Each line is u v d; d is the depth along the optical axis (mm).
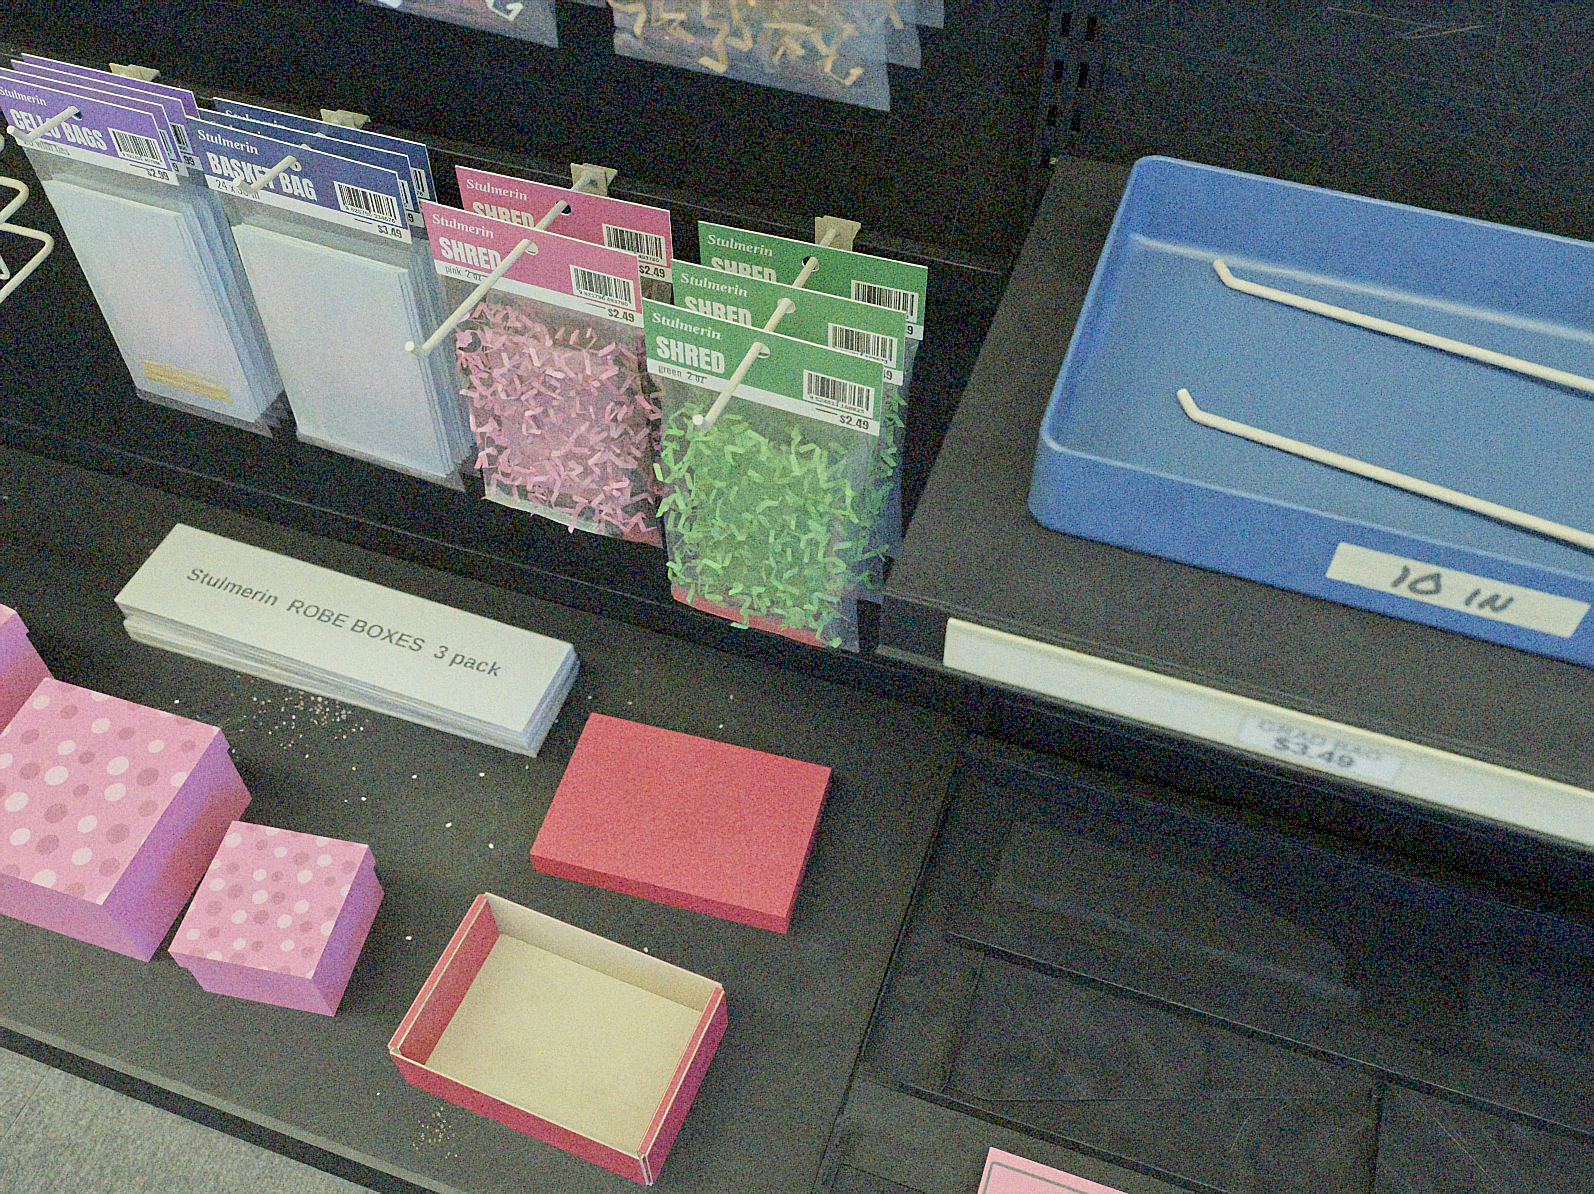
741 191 894
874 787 1176
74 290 1192
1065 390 627
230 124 896
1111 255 676
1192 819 1121
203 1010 1062
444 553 1293
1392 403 666
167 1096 1036
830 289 837
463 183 868
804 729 1209
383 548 1320
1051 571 611
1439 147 730
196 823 1102
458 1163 996
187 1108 1038
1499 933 1097
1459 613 578
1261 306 706
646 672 1244
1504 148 720
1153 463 644
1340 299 709
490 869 1131
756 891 1091
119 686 1235
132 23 957
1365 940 1093
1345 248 702
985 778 1173
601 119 889
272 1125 1013
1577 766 554
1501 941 1093
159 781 1068
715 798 1140
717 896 1089
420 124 939
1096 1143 1002
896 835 1150
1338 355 685
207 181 920
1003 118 799
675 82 852
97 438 1348
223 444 1287
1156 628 593
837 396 772
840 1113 1020
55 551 1325
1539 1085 1009
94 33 975
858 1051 1044
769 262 836
